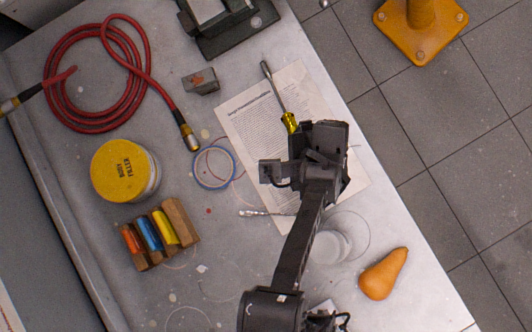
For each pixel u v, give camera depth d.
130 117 1.717
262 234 1.652
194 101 1.725
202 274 1.631
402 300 1.615
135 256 1.592
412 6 2.405
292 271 1.171
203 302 1.616
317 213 1.330
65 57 1.753
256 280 1.627
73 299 1.485
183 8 1.760
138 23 1.763
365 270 1.591
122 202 1.594
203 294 1.620
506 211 2.531
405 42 2.639
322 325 1.423
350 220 1.658
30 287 1.343
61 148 1.700
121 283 1.625
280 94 1.726
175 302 1.615
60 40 1.751
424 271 1.630
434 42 2.639
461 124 2.604
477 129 2.599
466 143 2.588
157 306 1.613
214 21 1.673
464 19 2.659
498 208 2.534
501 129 2.598
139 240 1.596
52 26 1.772
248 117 1.714
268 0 1.762
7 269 1.299
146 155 1.618
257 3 1.760
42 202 1.607
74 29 1.757
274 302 1.073
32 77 1.742
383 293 1.562
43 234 1.524
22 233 1.436
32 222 1.506
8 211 1.430
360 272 1.630
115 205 1.668
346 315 1.460
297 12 2.705
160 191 1.676
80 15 1.777
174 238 1.571
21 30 2.049
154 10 1.778
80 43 1.761
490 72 2.645
